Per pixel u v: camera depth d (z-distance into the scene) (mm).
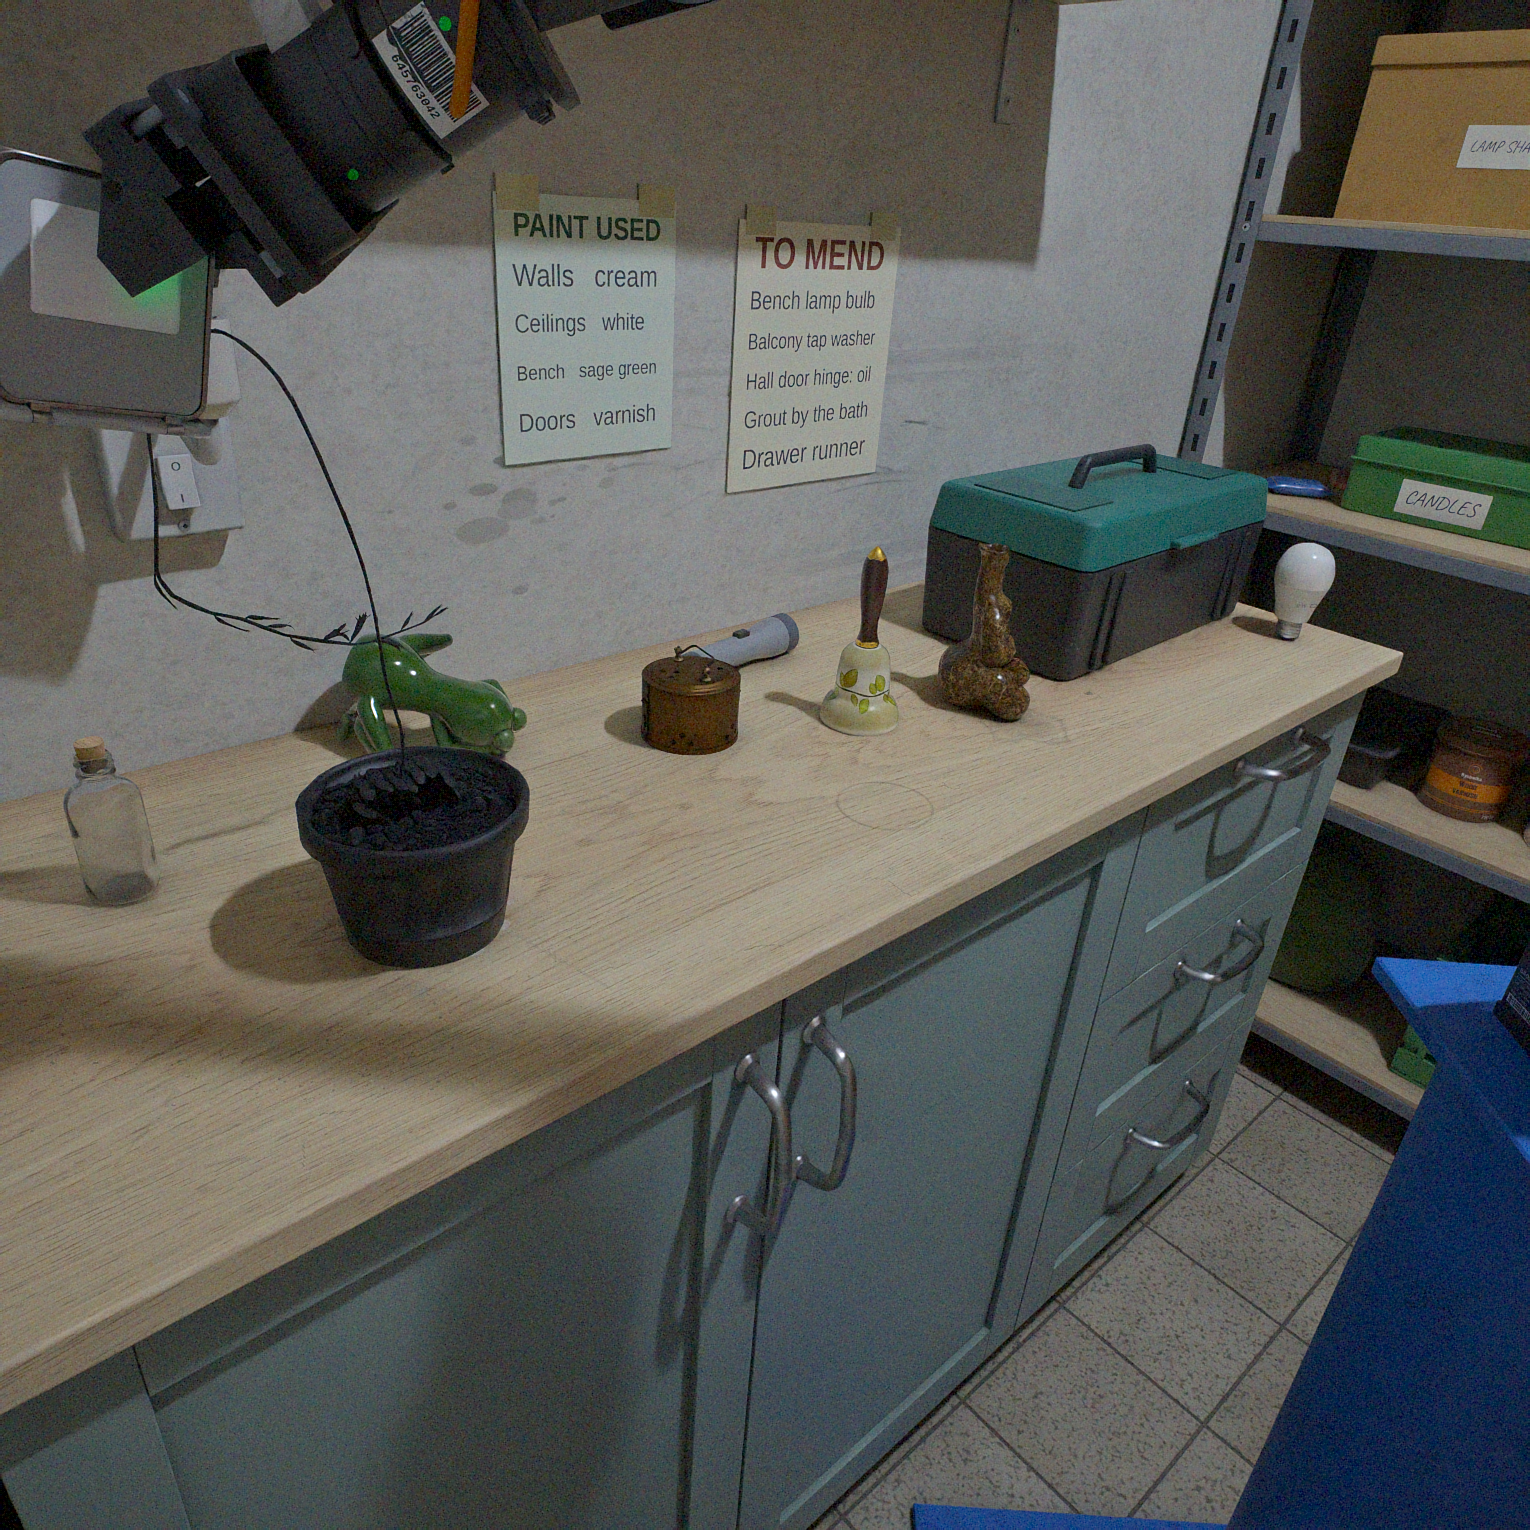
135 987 593
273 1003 589
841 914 696
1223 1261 1491
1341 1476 680
